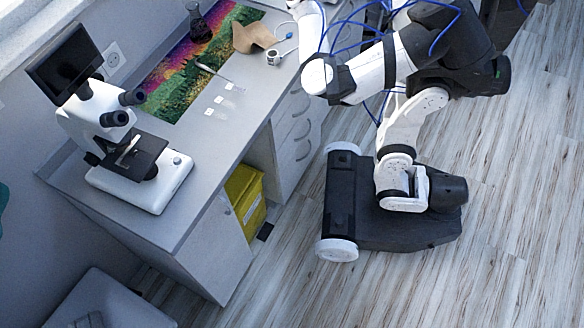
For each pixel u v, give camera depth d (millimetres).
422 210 1723
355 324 1747
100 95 842
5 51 954
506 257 1860
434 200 1697
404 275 1845
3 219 1112
